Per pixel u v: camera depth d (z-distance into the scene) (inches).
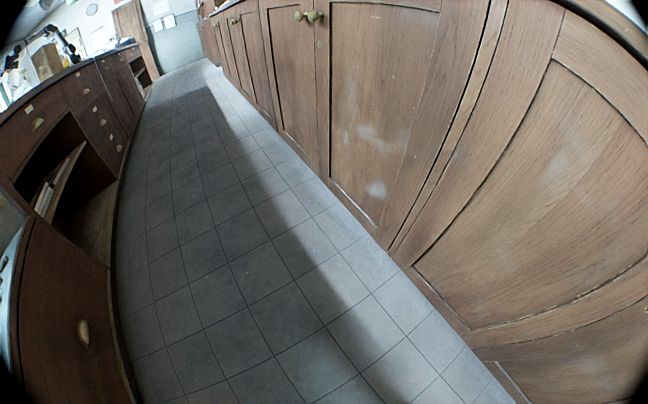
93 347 10.66
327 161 29.57
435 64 9.87
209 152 46.37
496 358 14.18
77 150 21.89
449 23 7.50
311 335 23.27
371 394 18.23
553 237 7.66
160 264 28.04
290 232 32.82
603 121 3.22
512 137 8.29
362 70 15.57
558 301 7.62
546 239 8.15
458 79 9.21
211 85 80.16
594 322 4.40
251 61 38.30
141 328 20.69
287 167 42.21
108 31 61.56
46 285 7.52
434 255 18.90
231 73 62.81
